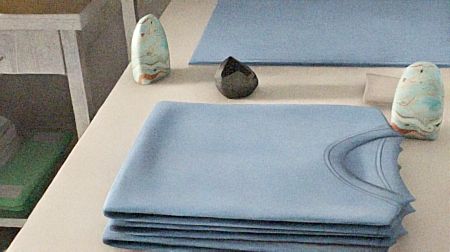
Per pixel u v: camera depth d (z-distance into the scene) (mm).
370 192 816
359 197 808
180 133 957
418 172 948
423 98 988
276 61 1282
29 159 2159
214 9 1561
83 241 852
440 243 815
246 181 844
